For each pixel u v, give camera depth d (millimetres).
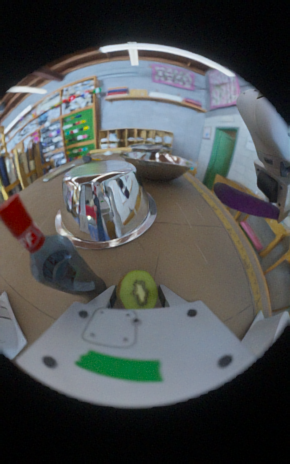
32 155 1180
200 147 2379
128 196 188
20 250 158
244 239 197
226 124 943
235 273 134
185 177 520
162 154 510
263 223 750
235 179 1329
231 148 1562
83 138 2212
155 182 420
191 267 159
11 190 891
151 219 245
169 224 236
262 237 758
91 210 169
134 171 195
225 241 196
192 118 1714
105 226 185
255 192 671
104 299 86
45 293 110
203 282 136
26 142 1717
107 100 1429
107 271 156
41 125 1426
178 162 471
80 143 2230
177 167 304
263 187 69
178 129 2121
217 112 958
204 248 186
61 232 209
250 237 847
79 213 171
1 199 1055
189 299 119
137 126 2223
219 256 169
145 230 216
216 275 141
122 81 948
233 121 700
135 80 918
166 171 323
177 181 453
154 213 262
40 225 224
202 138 2111
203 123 1728
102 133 2154
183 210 279
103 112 1838
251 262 141
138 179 210
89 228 182
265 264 601
